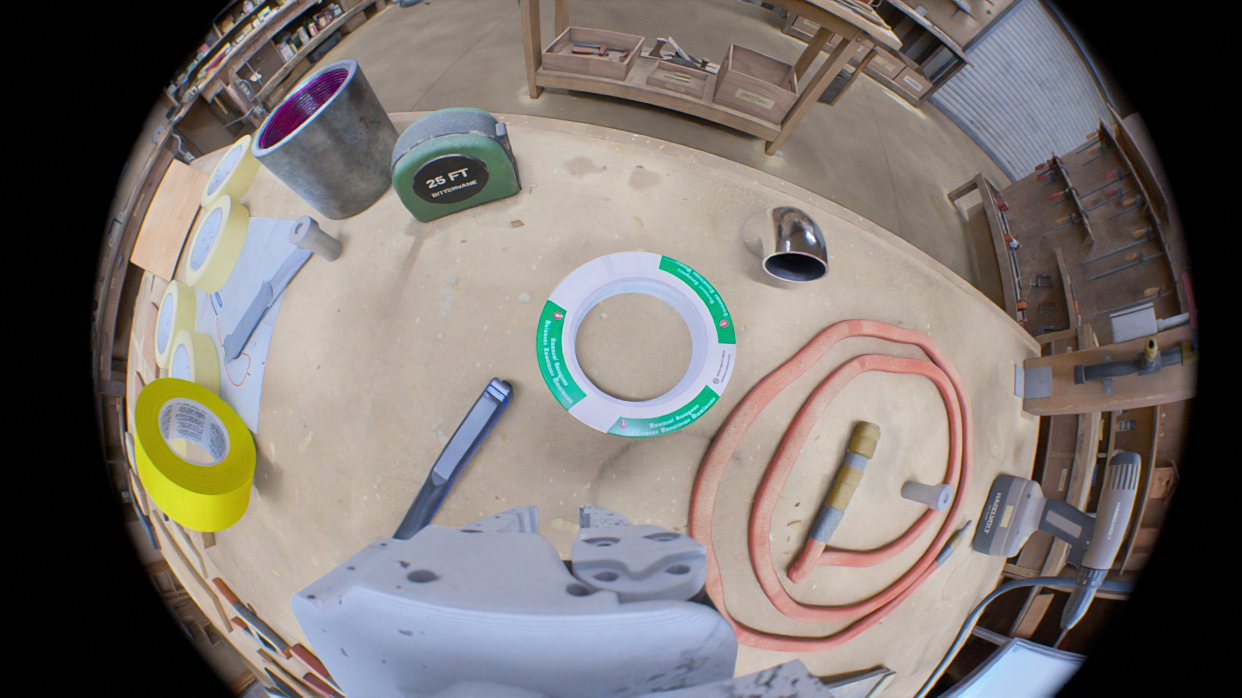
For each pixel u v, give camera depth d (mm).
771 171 1309
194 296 140
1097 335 576
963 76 1384
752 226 227
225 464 102
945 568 236
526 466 198
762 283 242
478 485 191
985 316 298
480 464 193
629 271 202
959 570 240
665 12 1488
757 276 242
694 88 1068
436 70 1160
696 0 1598
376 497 175
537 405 205
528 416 203
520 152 230
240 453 126
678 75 1116
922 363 243
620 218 233
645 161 244
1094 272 577
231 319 160
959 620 231
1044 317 978
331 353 184
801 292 247
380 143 169
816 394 224
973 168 1861
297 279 184
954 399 247
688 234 239
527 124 236
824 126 1453
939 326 273
